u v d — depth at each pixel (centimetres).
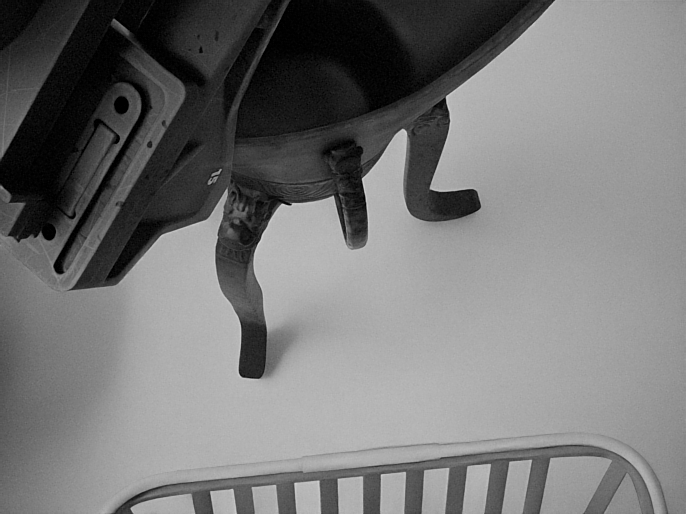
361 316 53.0
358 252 54.0
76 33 31.6
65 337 52.7
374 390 52.0
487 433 51.4
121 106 33.3
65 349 52.5
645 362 52.4
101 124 33.2
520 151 55.6
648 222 54.5
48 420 51.5
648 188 55.1
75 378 52.1
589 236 54.3
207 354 52.5
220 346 52.6
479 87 56.7
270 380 52.1
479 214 54.6
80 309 53.1
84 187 33.5
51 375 52.1
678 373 52.3
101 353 52.5
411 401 51.8
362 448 51.2
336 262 53.9
